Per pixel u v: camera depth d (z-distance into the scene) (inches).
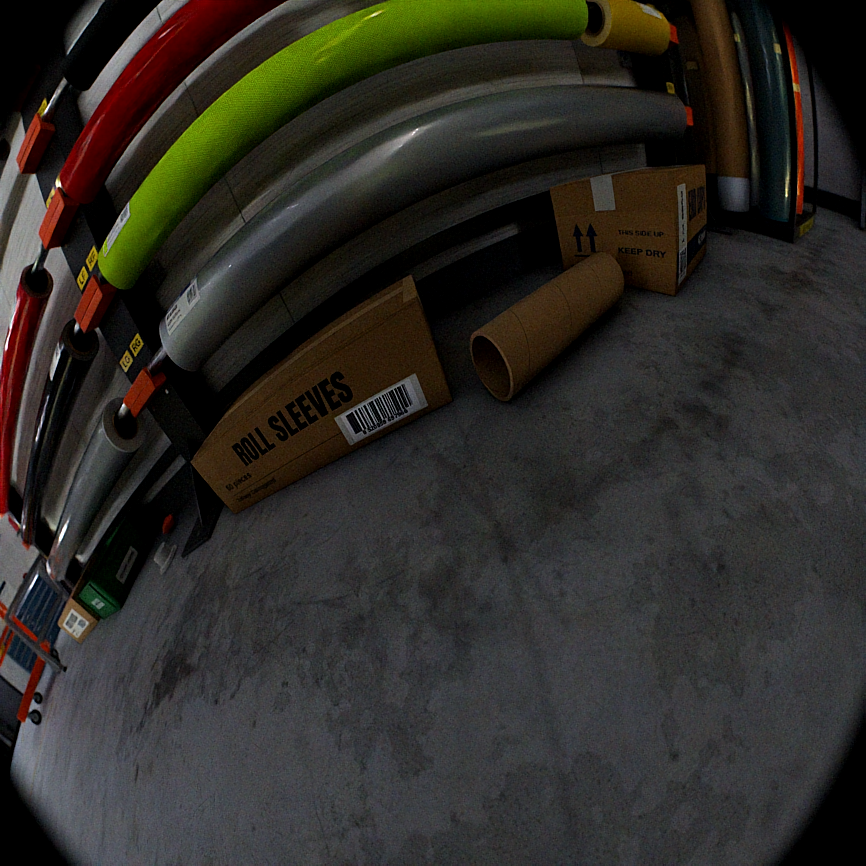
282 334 22.41
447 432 13.63
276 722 6.62
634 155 20.54
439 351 20.86
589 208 15.03
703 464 6.14
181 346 14.83
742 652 2.74
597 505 7.61
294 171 17.40
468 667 6.29
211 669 9.00
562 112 12.52
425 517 10.64
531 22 9.12
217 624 11.02
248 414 14.20
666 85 11.79
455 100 16.88
